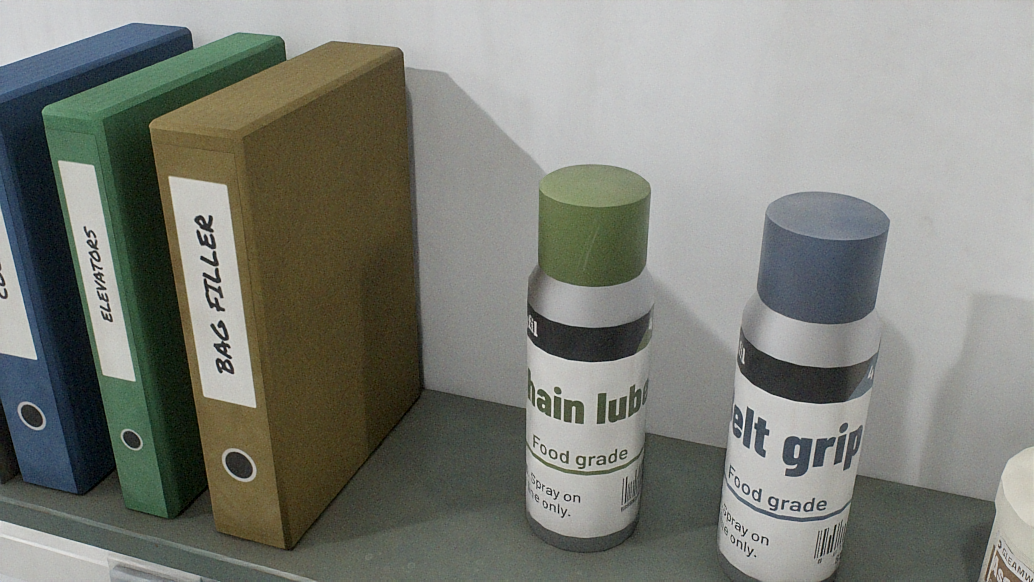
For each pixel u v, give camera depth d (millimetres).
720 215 595
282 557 563
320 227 539
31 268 542
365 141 571
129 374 546
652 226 612
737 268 605
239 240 482
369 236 594
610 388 519
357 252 583
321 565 558
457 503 605
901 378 600
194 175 474
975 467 608
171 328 558
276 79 535
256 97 505
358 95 555
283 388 529
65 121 487
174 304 557
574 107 596
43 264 549
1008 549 489
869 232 450
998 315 565
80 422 595
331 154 538
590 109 594
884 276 577
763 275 479
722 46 553
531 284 520
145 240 526
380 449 653
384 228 611
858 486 621
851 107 544
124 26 642
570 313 501
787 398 481
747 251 598
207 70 556
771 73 550
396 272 636
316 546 571
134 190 512
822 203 477
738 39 549
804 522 509
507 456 646
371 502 606
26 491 613
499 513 597
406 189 631
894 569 557
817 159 562
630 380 523
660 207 605
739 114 566
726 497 536
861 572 554
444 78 616
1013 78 512
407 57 618
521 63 596
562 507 554
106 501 605
